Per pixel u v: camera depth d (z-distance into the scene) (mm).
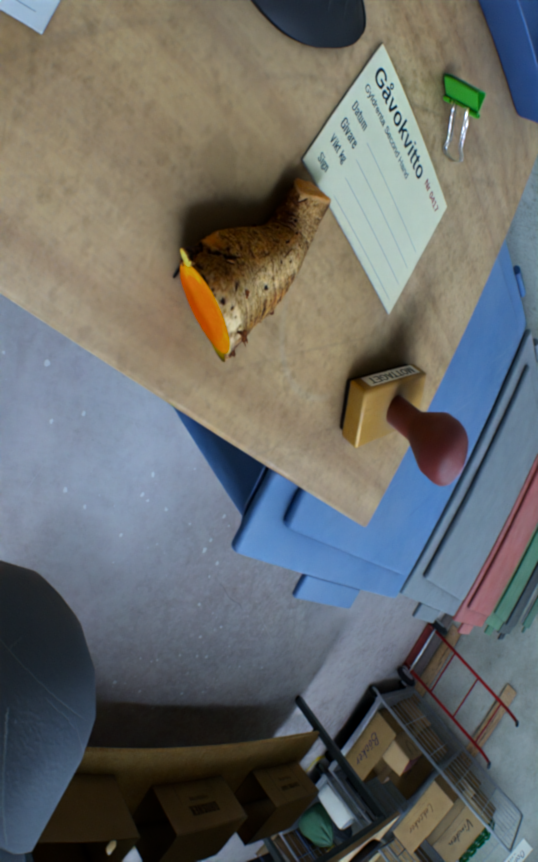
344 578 653
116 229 160
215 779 1935
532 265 791
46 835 1057
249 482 514
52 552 1292
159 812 1806
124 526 1424
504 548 1191
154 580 1590
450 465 238
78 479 1262
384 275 254
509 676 3371
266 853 4097
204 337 203
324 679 2809
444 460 238
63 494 1248
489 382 692
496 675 3454
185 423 643
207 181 174
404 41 197
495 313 623
